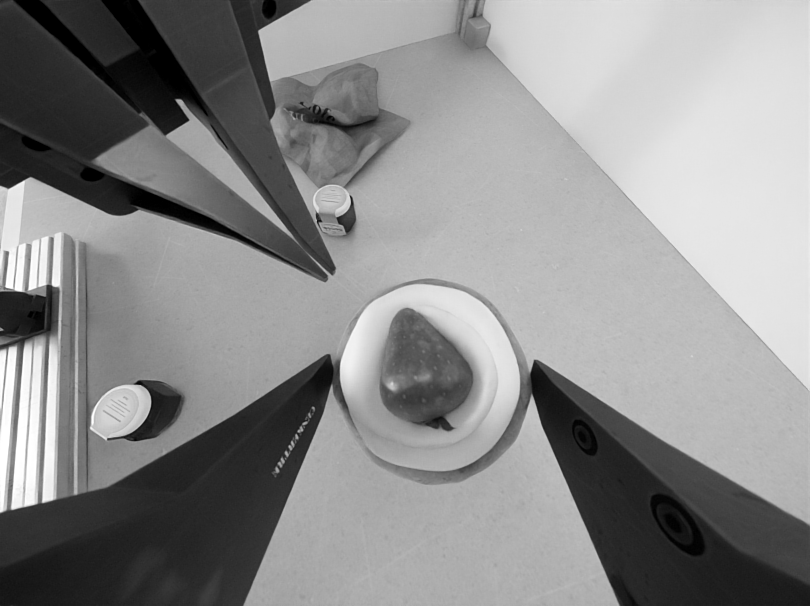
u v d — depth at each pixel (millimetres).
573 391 72
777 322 321
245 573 61
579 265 381
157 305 367
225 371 334
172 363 339
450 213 416
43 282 348
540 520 277
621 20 349
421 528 275
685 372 327
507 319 354
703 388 320
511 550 268
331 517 280
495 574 262
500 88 521
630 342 341
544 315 355
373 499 285
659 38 322
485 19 542
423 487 288
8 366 309
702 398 316
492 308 94
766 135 276
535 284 371
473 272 379
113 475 296
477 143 469
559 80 453
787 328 315
